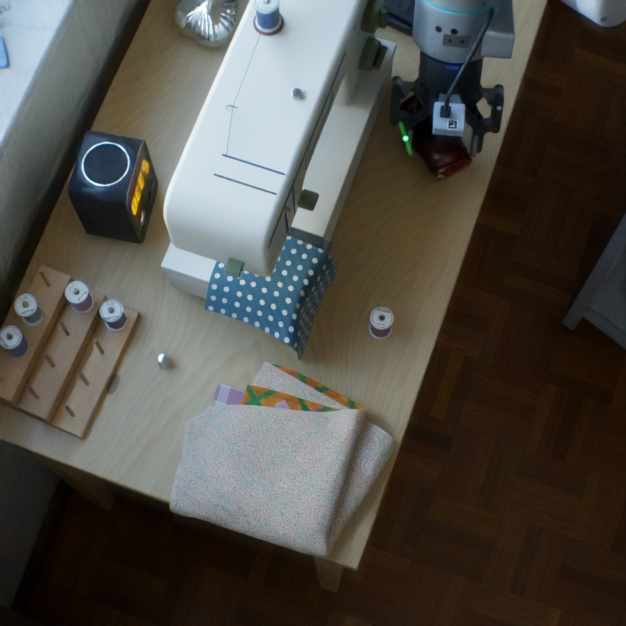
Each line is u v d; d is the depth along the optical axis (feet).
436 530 7.233
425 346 5.045
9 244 5.155
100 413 4.976
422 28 4.584
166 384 5.010
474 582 7.136
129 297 5.123
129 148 4.800
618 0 4.248
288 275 4.828
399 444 4.926
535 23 5.495
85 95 5.450
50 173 5.355
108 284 5.142
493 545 7.200
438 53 4.604
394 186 5.258
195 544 7.225
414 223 5.206
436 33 4.543
